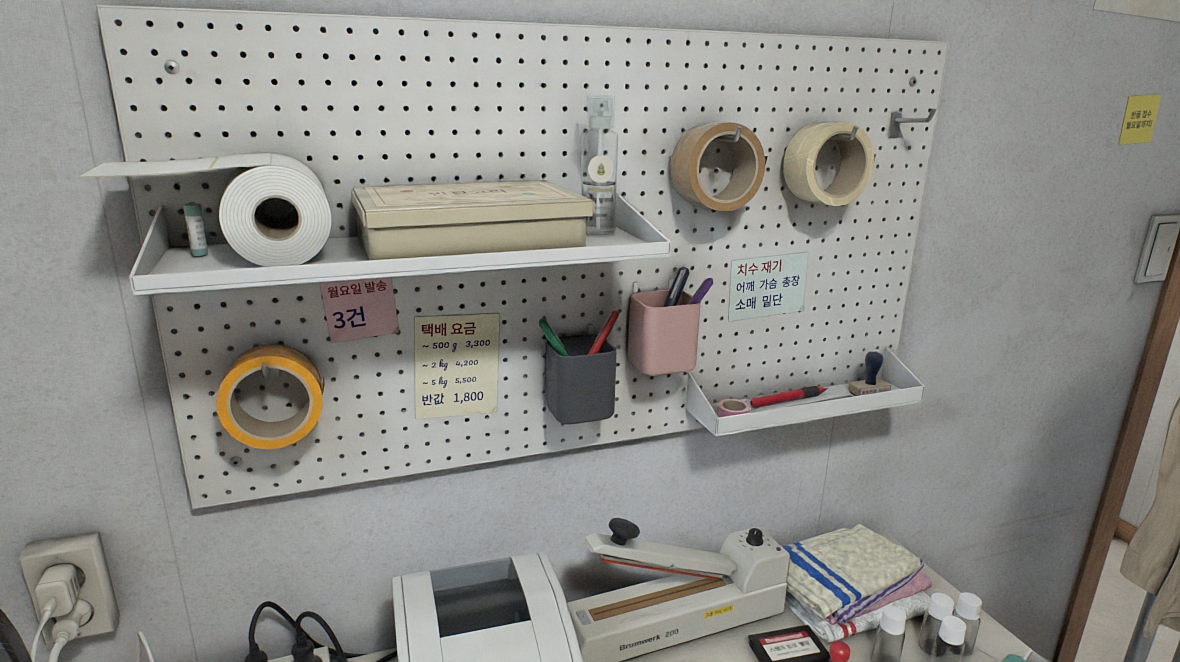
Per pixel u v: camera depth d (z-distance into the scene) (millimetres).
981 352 1218
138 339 766
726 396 1035
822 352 1071
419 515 949
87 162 700
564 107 843
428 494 944
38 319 728
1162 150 1213
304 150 744
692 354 905
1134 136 1179
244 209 633
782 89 910
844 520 1234
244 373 741
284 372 810
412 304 835
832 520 1223
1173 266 1307
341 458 866
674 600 990
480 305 864
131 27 662
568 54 805
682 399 1010
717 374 1017
